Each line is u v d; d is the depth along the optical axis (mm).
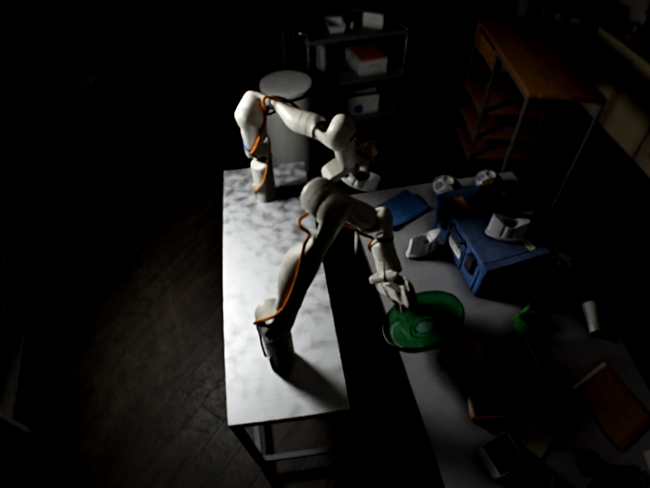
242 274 1673
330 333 1513
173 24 5031
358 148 1369
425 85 3958
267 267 1695
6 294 2075
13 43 2810
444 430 1176
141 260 2632
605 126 3393
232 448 1923
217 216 2869
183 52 4473
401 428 1989
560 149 3374
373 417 2026
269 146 1699
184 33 4608
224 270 1685
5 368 1922
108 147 2972
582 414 1184
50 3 3536
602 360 1294
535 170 3190
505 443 1132
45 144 3061
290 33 4715
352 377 2161
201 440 1942
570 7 2884
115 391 2082
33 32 3131
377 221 1227
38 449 1854
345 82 2997
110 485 1777
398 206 1733
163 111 3705
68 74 2552
